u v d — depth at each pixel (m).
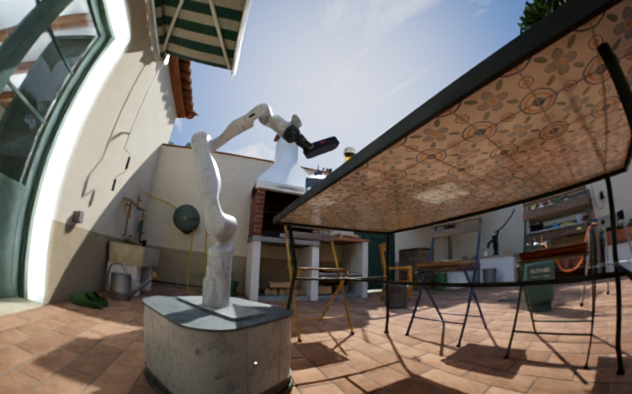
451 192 0.707
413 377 0.696
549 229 2.298
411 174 0.589
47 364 0.292
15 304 0.455
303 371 0.809
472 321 1.335
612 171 0.332
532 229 2.679
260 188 2.874
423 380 0.653
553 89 0.197
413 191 0.722
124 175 1.886
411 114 0.364
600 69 0.113
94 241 1.377
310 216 1.152
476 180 0.586
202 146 0.860
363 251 3.272
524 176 0.511
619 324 0.206
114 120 1.445
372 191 0.744
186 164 3.100
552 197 0.781
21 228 0.630
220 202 3.199
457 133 0.377
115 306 1.191
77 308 0.865
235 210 3.265
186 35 1.641
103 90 1.137
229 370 0.458
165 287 2.544
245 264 3.146
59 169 0.875
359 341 1.215
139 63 1.552
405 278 4.007
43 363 0.282
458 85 0.266
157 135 2.691
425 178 0.608
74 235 1.077
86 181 1.194
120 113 1.518
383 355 0.967
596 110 0.182
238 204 3.302
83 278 1.176
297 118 0.906
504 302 1.723
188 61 2.448
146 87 1.903
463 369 0.666
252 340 0.543
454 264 1.109
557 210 0.728
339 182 0.678
